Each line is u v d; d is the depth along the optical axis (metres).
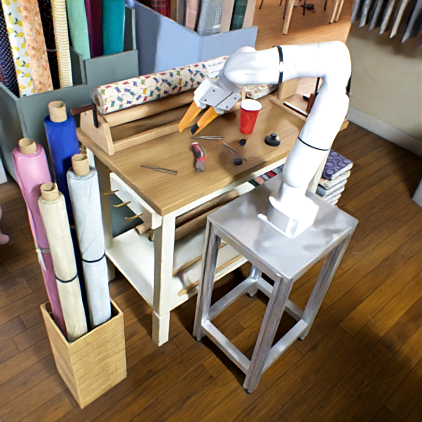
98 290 1.243
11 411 1.509
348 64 0.996
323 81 1.032
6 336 1.715
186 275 1.761
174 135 1.501
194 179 1.317
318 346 1.827
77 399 1.518
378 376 1.754
